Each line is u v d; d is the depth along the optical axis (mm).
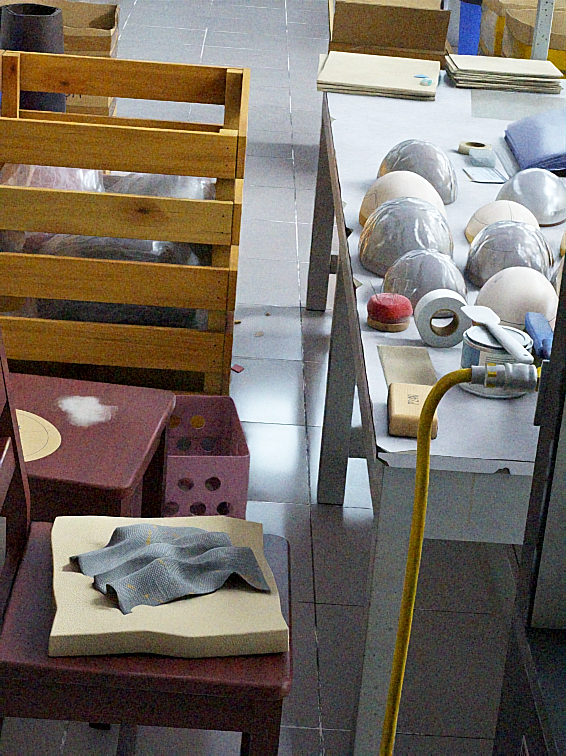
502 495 2199
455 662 3030
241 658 2139
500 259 2795
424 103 4149
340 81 4182
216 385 3538
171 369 3505
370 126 3872
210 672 2102
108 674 2087
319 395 4164
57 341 3479
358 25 5837
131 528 2292
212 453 3484
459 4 8707
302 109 7134
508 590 2948
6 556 2392
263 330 4568
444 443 2203
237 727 2130
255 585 2227
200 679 2088
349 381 3482
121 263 3416
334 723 2818
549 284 2631
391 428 2205
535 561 1405
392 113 4016
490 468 2171
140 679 2087
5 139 3317
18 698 2112
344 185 3370
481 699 2921
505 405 2343
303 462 3786
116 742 2719
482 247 2822
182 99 3958
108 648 2111
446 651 3063
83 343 3481
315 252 4680
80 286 3434
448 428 2251
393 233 2825
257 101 7212
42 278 3427
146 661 2114
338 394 3493
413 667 3003
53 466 2625
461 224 3172
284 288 4912
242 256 5168
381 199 3055
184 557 2272
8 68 3889
